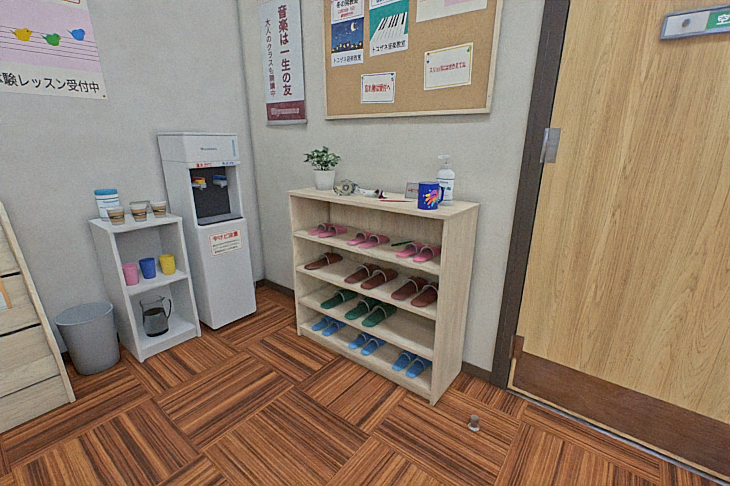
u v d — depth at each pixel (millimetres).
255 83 2144
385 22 1483
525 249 1350
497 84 1278
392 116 1571
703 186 1003
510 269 1407
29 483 1131
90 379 1617
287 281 2459
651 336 1173
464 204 1397
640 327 1186
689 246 1055
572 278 1283
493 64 1253
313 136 1941
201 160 1741
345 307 1821
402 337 1550
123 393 1530
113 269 1621
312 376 1645
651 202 1086
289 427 1355
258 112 2196
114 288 1698
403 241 1637
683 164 1018
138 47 1721
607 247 1189
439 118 1451
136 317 1943
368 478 1154
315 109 1881
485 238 1453
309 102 1896
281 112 2046
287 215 2270
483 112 1317
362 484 1134
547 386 1445
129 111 1744
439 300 1311
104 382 1598
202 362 1743
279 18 1870
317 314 2069
